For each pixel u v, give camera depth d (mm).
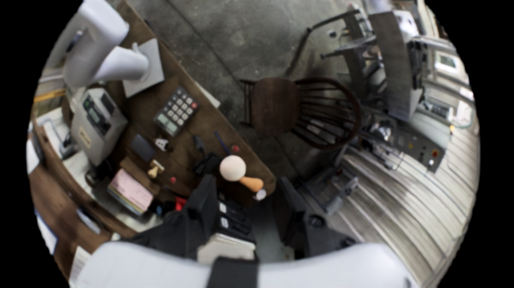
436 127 346
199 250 407
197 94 420
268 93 796
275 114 878
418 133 508
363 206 1177
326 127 888
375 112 930
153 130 425
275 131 927
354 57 525
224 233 429
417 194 687
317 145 753
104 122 250
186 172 547
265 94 794
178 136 468
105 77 139
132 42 234
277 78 752
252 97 774
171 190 561
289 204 66
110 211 365
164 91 377
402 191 882
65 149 169
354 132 564
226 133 517
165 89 375
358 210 1183
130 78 248
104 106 253
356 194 1342
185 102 408
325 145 710
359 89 678
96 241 185
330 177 1625
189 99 406
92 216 210
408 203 740
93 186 272
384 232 794
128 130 385
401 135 713
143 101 363
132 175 412
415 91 383
